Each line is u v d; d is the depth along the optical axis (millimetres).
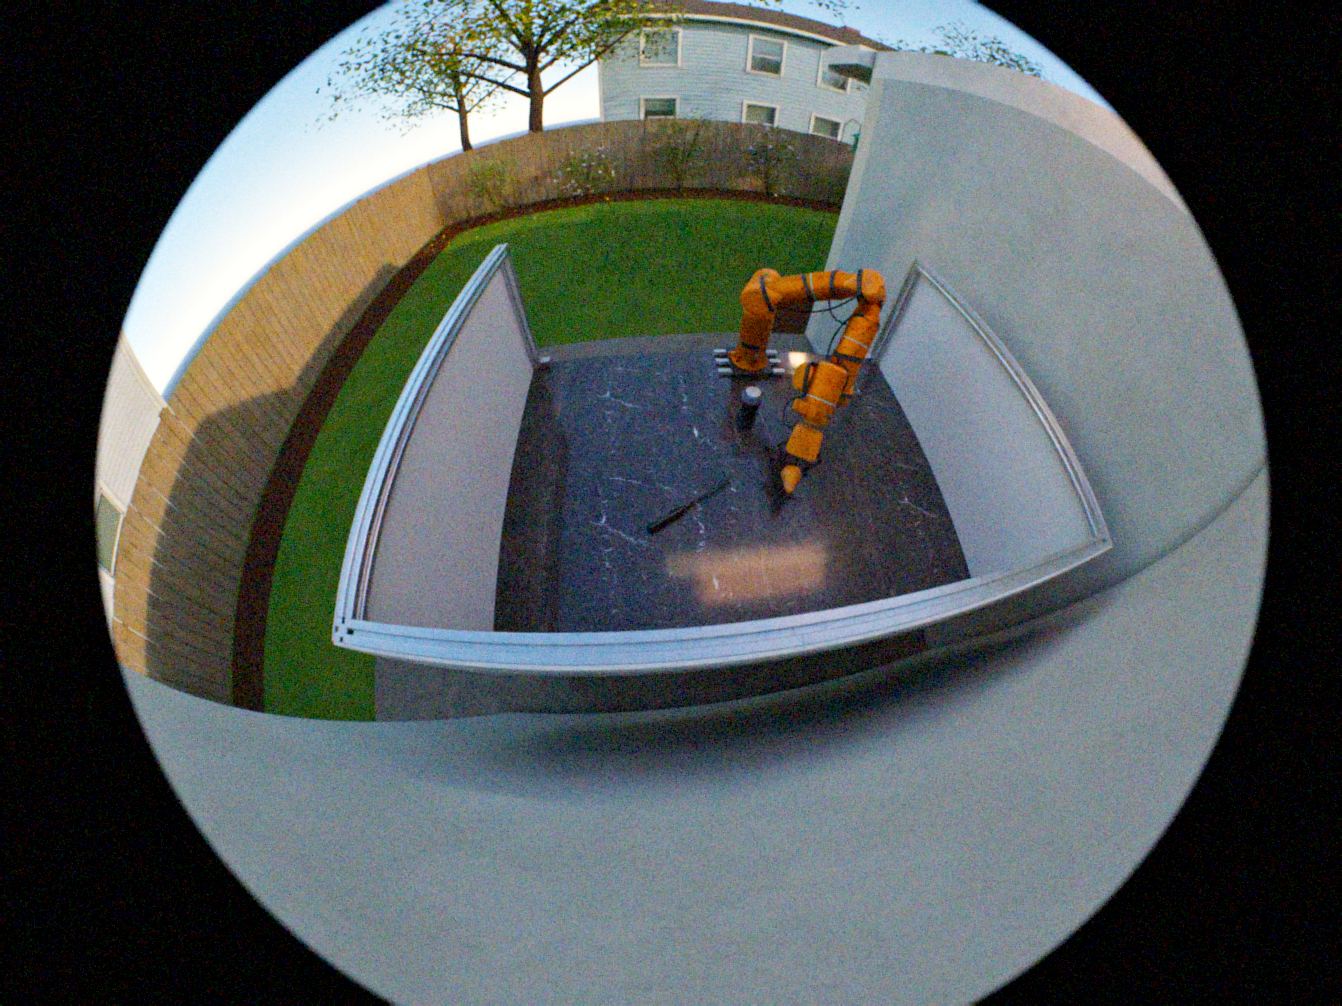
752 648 398
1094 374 608
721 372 1465
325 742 299
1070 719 153
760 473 1246
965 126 586
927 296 1105
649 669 422
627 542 1112
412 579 610
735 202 5328
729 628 410
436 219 5115
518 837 200
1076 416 736
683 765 481
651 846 202
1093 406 646
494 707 1527
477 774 381
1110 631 275
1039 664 381
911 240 1363
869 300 938
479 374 957
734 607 1025
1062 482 647
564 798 324
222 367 1278
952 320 1007
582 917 97
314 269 2350
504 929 70
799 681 1657
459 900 85
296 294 2178
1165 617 138
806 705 950
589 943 73
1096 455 667
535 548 1091
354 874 58
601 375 1461
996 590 427
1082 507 553
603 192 5760
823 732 544
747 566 1085
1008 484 876
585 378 1452
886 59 614
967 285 1116
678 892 130
